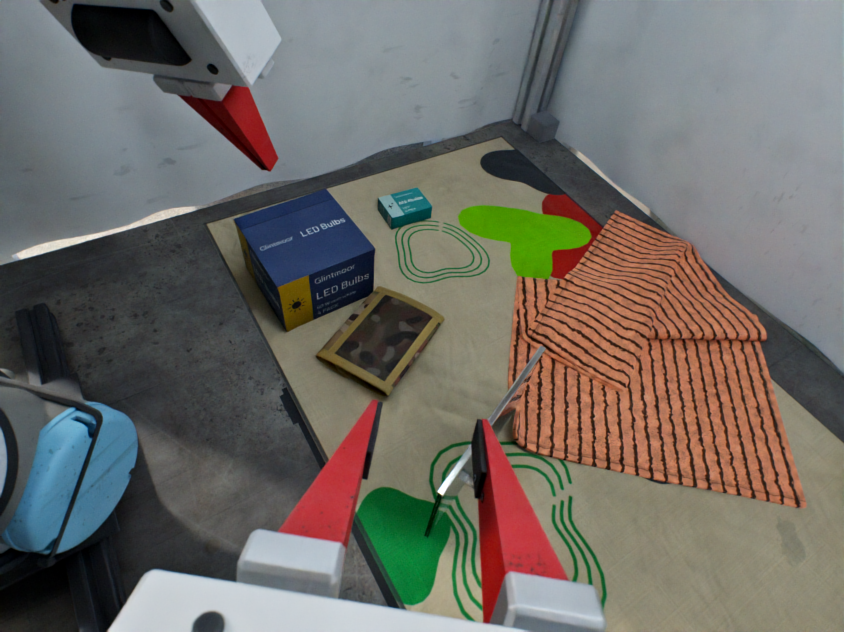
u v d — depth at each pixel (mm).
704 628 479
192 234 725
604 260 763
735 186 712
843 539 543
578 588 129
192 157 703
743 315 704
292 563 121
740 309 713
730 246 746
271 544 125
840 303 658
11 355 585
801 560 526
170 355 604
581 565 503
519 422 576
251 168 775
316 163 813
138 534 485
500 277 728
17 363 580
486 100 920
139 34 259
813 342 706
